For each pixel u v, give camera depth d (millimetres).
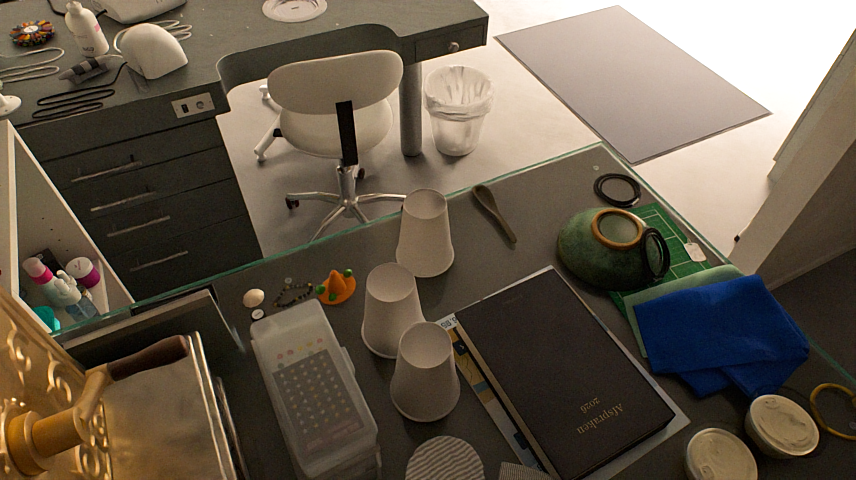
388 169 2419
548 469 639
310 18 1660
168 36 1440
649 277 807
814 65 3040
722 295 770
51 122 1332
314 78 1439
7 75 1436
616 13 3348
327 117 1744
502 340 711
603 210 846
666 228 903
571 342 712
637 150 2533
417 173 2407
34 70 1457
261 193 2306
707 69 2978
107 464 510
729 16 3370
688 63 3011
